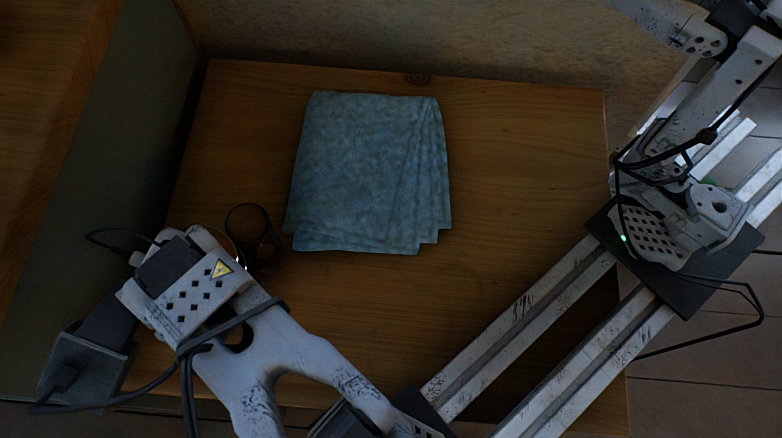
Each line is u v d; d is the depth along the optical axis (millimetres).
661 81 728
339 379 252
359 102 618
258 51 742
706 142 395
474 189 614
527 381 532
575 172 625
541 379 533
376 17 661
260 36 713
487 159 630
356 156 592
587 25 644
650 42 661
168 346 539
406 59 731
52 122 412
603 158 633
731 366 1186
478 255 583
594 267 537
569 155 634
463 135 643
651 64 698
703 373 1179
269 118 647
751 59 335
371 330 549
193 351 251
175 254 282
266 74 673
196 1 662
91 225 493
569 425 480
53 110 415
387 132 605
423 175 589
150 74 577
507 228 596
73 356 306
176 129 651
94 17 454
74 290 475
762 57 329
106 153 507
